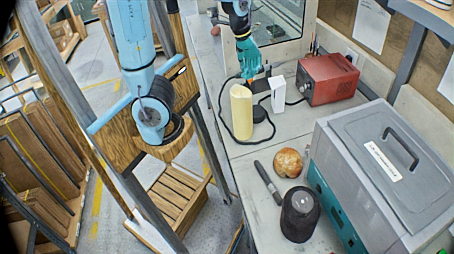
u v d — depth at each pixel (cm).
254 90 104.3
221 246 129.3
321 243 57.9
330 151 52.8
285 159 70.5
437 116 69.4
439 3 45.9
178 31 81.5
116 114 67.0
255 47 73.7
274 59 119.4
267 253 57.6
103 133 64.1
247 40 71.0
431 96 73.4
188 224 135.5
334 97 93.7
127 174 73.5
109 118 64.9
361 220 45.6
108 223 161.6
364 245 45.9
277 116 93.1
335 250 56.2
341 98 95.1
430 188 39.5
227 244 129.8
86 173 188.3
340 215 53.9
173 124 74.9
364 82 102.8
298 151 79.7
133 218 144.9
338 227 55.9
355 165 46.1
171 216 127.6
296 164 69.8
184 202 133.2
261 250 58.2
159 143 68.0
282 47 116.5
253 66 81.5
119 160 69.8
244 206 67.3
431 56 69.8
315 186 64.6
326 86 88.8
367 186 42.5
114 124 66.8
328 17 122.6
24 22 44.6
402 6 50.3
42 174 147.5
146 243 133.1
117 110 66.8
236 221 139.0
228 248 128.3
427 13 44.1
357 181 44.7
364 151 47.4
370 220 42.6
